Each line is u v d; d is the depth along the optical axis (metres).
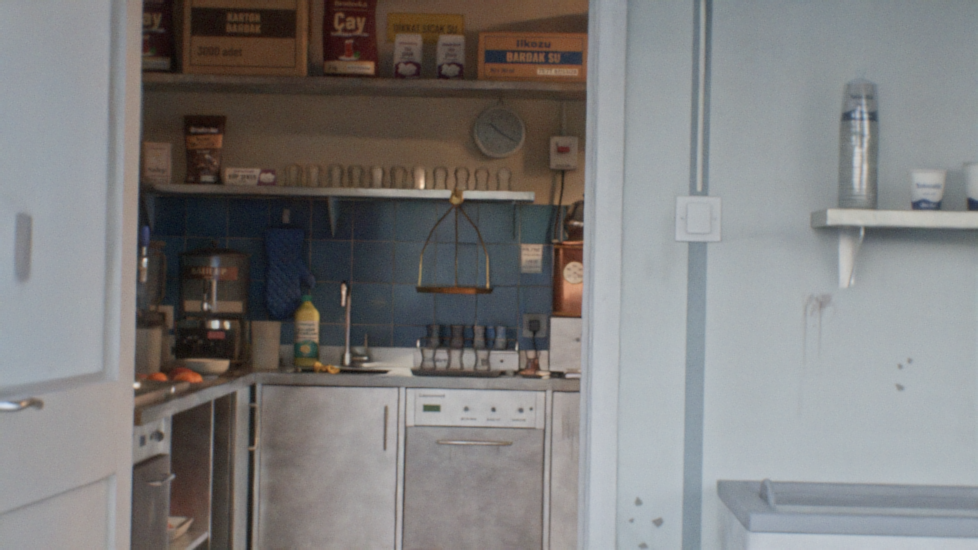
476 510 6.304
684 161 3.637
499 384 6.290
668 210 3.637
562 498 6.297
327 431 6.310
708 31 3.636
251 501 6.939
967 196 3.521
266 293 6.905
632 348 3.637
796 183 3.634
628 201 3.638
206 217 6.951
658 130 3.638
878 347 3.630
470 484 6.305
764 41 3.636
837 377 3.631
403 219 6.940
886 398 3.629
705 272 3.634
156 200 6.955
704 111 3.635
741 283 3.634
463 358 6.567
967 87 3.630
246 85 6.648
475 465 6.305
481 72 6.610
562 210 6.932
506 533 6.302
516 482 6.302
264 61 6.606
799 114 3.634
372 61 6.717
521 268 6.931
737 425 3.633
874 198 3.505
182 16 6.964
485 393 6.336
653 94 3.639
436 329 6.937
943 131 3.630
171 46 6.739
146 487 4.651
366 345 6.833
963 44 3.630
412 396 6.339
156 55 6.718
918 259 3.629
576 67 6.605
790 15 3.635
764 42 3.636
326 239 6.944
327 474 6.309
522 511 6.302
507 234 6.934
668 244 3.637
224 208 6.951
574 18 6.942
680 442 3.635
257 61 6.606
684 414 3.633
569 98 6.856
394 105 6.951
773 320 3.633
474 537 6.304
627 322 3.637
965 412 3.627
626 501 3.636
